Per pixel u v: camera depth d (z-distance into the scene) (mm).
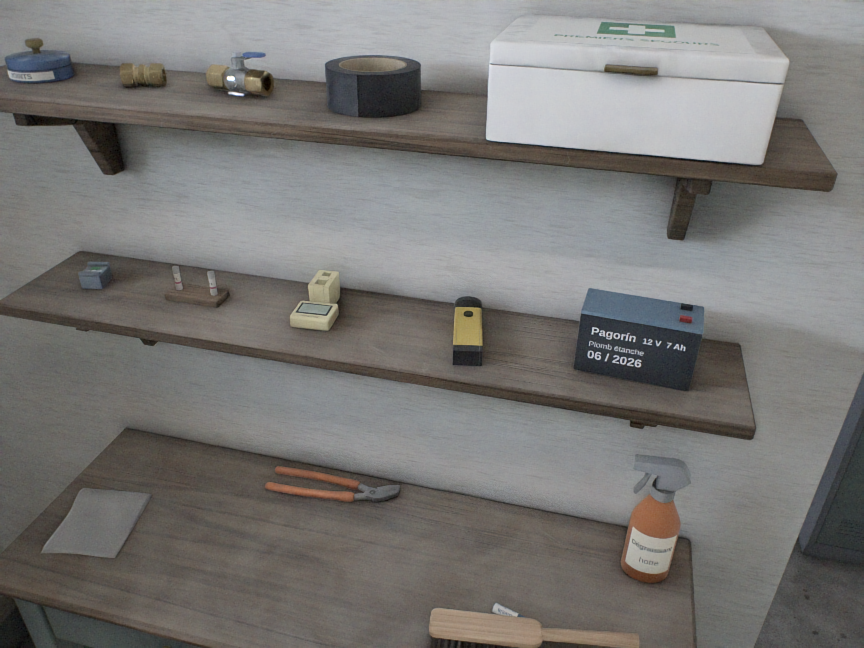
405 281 1117
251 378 1306
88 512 1252
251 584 1134
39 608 1184
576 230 1002
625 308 913
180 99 889
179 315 1064
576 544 1214
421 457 1298
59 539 1200
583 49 689
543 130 738
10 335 1414
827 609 2141
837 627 2089
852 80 824
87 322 1056
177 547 1196
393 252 1096
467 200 1021
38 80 945
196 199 1138
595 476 1218
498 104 736
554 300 1067
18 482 1665
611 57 686
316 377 1265
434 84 949
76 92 911
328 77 836
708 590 1284
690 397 909
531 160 762
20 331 1400
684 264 987
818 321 980
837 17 797
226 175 1102
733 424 866
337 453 1348
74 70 1019
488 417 1212
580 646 1049
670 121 702
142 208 1174
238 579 1142
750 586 1254
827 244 925
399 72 819
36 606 1180
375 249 1101
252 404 1340
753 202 922
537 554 1194
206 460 1378
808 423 1063
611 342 917
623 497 1225
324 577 1148
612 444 1174
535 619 1087
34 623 1212
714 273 983
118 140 1120
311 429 1333
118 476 1337
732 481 1151
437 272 1094
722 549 1228
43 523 1236
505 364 966
